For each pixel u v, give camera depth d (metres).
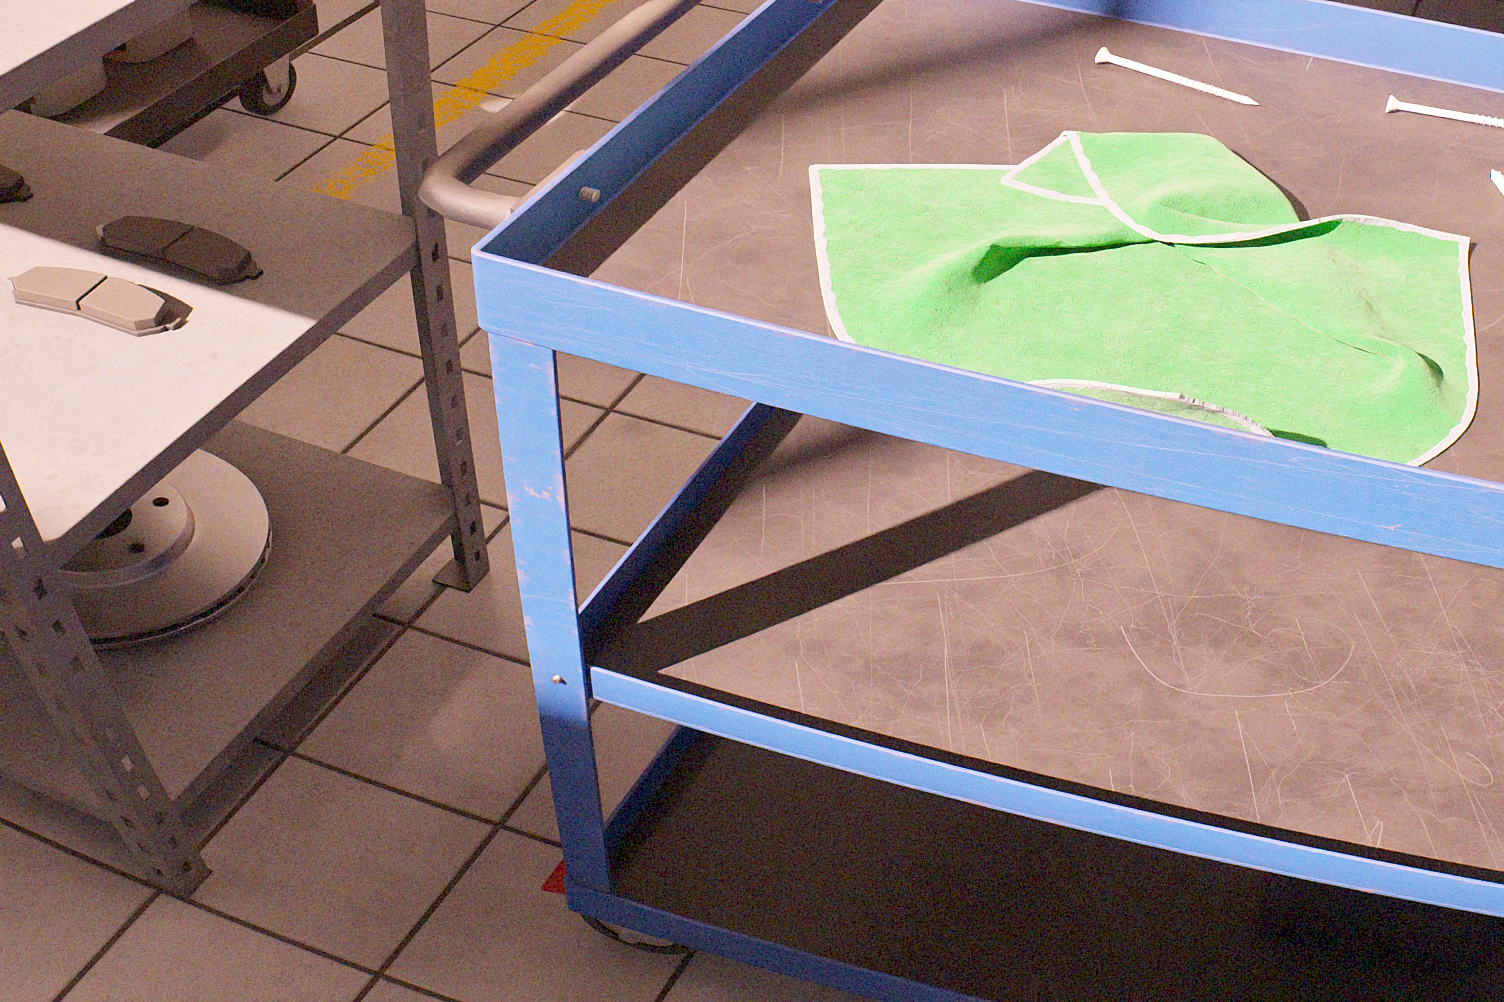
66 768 1.247
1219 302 0.871
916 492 1.197
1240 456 0.728
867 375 0.765
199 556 1.461
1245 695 1.040
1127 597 1.116
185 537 1.468
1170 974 1.168
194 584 1.429
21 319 1.246
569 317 0.802
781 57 1.071
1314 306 0.855
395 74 1.338
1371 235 0.919
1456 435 0.785
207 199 1.414
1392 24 1.094
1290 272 0.881
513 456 0.881
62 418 1.152
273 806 1.381
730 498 1.177
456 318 2.054
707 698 1.011
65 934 1.218
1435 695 1.045
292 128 2.405
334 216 1.409
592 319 0.798
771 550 1.134
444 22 2.716
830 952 1.171
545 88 0.958
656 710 0.992
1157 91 1.065
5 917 1.222
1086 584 1.125
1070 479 1.220
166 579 1.430
